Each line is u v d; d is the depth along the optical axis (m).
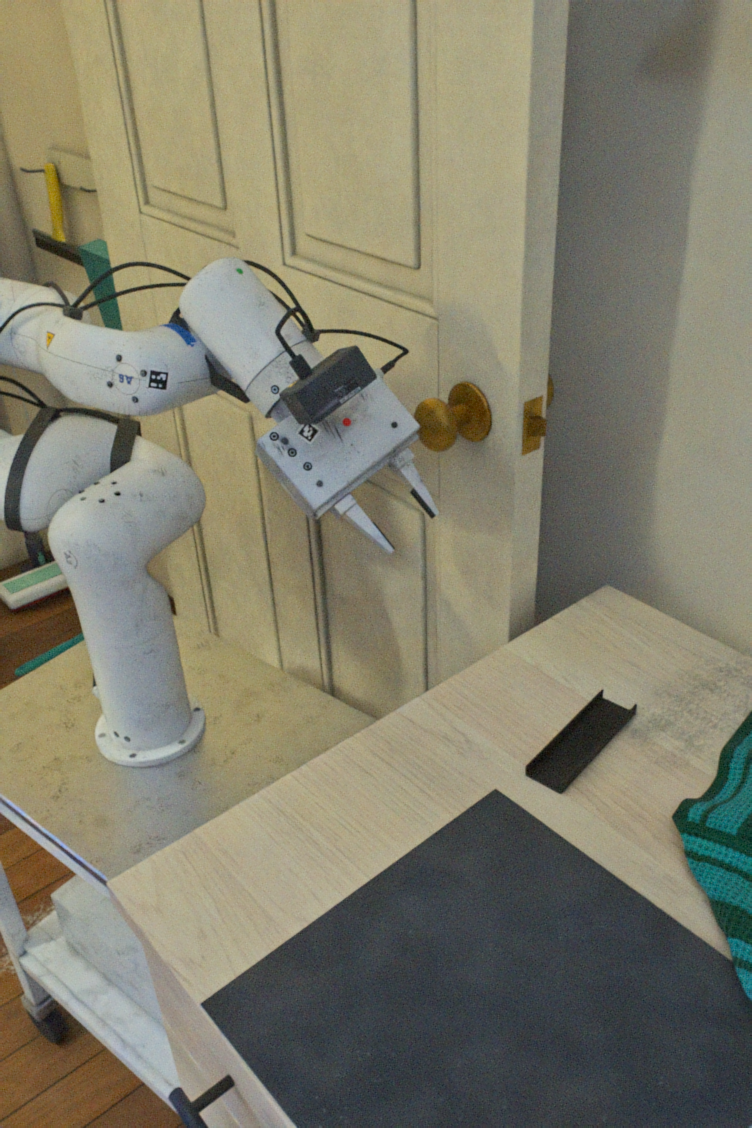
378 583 1.265
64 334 0.867
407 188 0.942
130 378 0.844
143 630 1.010
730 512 1.031
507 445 0.952
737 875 0.736
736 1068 0.628
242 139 1.130
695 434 1.028
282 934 0.730
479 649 1.122
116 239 1.516
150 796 1.044
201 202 1.287
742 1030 0.649
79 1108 1.369
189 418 1.557
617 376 1.079
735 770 0.836
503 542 1.013
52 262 2.215
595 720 0.909
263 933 0.731
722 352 0.966
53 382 0.901
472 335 0.935
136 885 0.774
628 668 0.974
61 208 1.998
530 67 0.766
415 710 0.934
